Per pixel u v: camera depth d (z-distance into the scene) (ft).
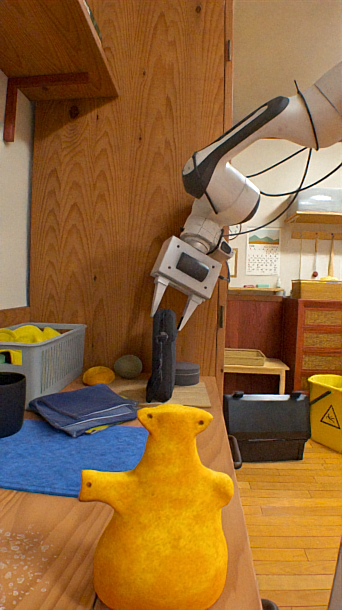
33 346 2.042
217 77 2.943
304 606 3.472
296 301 8.731
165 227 3.049
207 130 2.977
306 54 6.102
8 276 2.885
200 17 2.918
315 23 5.232
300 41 5.743
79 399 2.128
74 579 0.873
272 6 4.946
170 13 2.932
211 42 2.927
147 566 0.746
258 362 9.159
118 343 3.135
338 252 10.056
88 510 1.188
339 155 9.889
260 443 6.862
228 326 10.363
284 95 7.671
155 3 2.935
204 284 2.565
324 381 8.416
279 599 3.592
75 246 3.110
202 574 0.763
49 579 0.864
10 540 1.002
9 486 1.275
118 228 3.076
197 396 2.461
